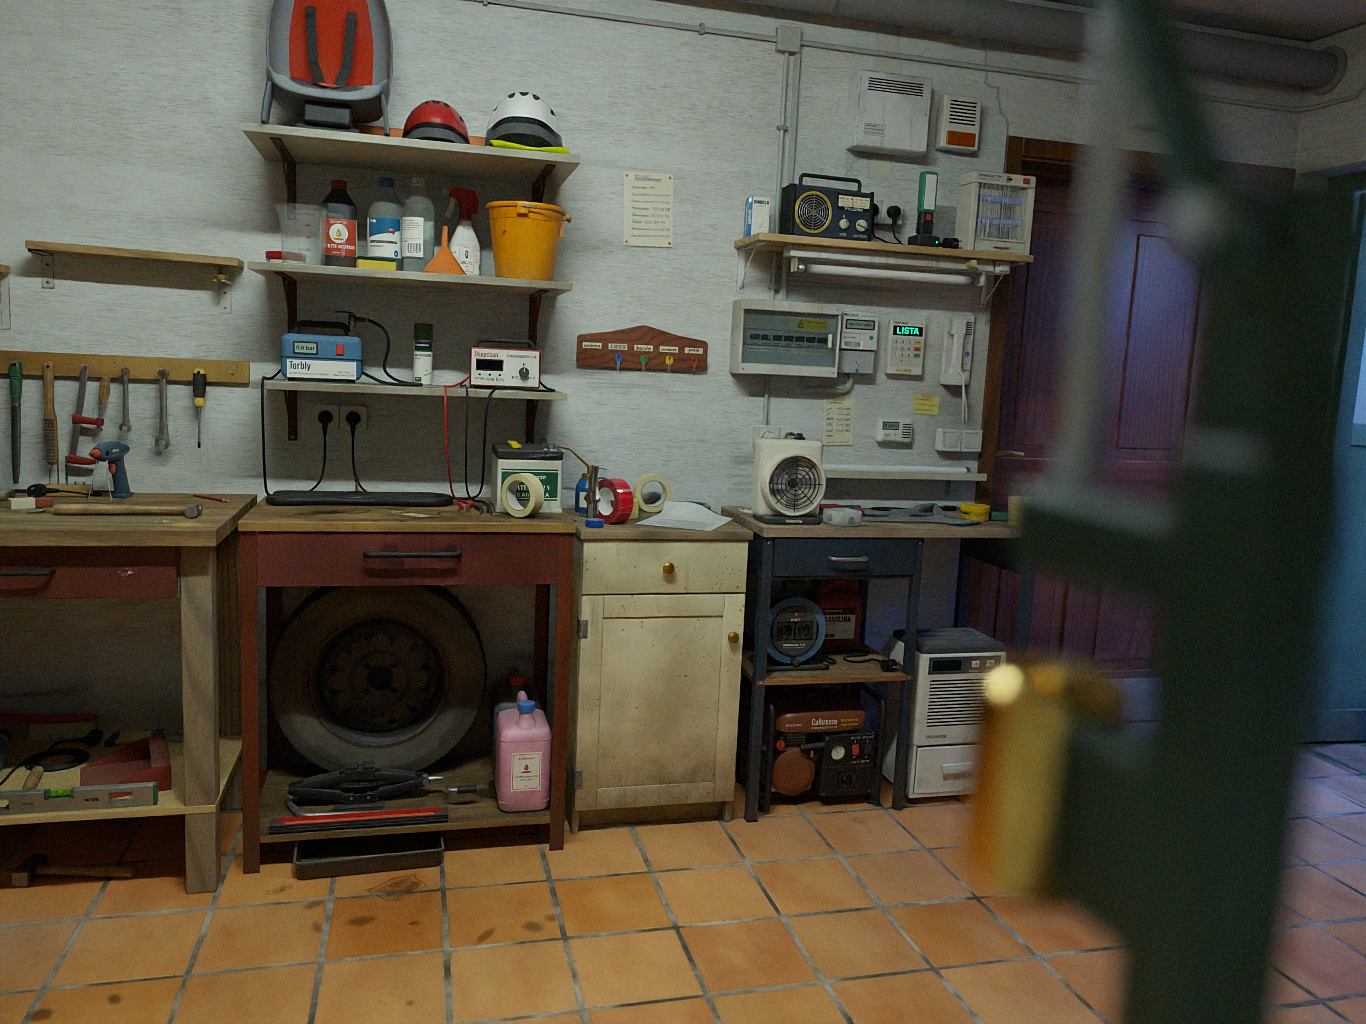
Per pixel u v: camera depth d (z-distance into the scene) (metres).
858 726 3.003
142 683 2.812
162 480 2.750
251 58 2.659
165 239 2.669
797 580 2.909
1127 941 0.267
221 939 2.198
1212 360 0.243
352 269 2.496
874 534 2.846
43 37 2.536
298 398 2.807
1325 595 0.237
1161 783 0.255
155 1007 1.962
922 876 2.623
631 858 2.646
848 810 3.004
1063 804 0.297
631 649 2.721
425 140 2.440
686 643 2.758
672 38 2.922
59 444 2.675
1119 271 3.578
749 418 3.146
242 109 2.670
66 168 2.589
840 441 3.230
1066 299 3.546
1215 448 0.241
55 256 2.611
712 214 3.025
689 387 3.083
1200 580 0.244
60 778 2.459
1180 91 0.240
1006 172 3.231
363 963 2.136
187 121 2.642
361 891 2.421
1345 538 3.668
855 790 3.018
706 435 3.118
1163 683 0.255
